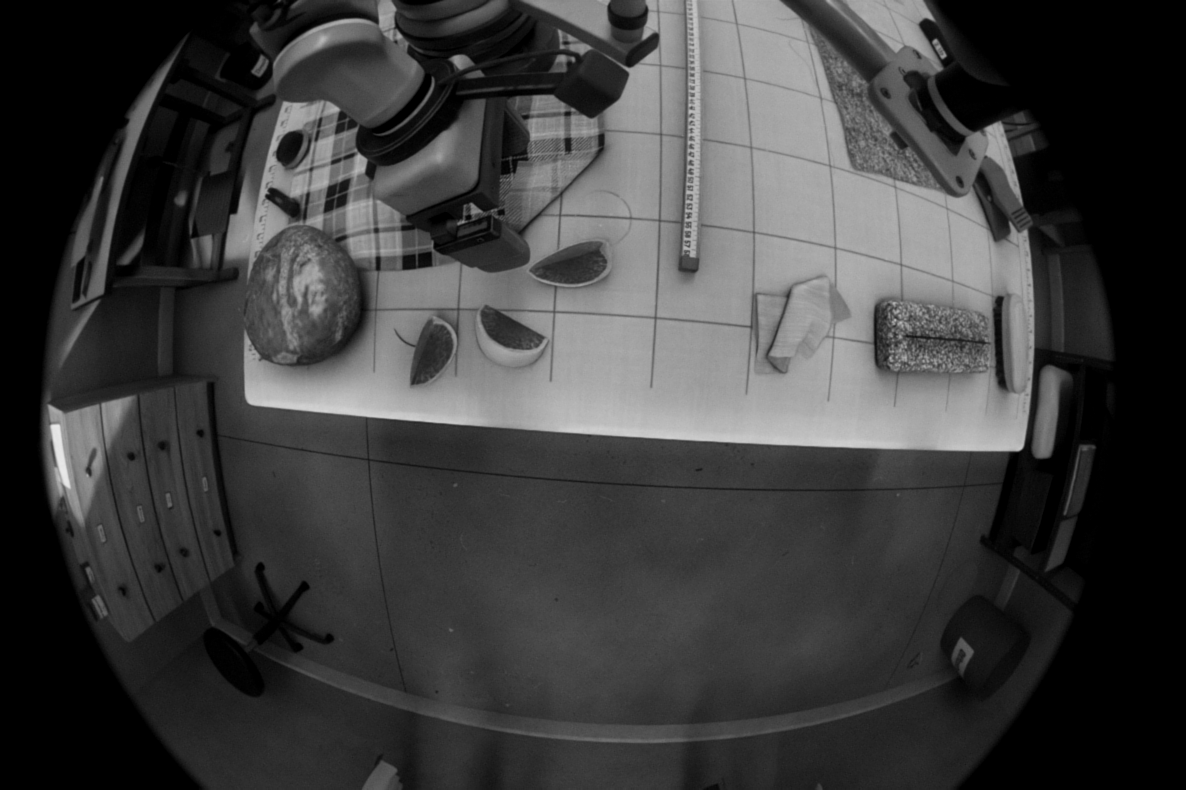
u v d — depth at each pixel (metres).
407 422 1.400
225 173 1.174
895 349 0.391
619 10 0.222
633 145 0.416
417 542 1.467
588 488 1.393
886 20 0.334
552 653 1.506
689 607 1.440
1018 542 1.169
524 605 1.477
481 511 1.429
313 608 1.572
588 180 0.425
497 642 1.514
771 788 1.090
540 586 1.460
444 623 1.517
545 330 0.452
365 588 1.522
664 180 0.420
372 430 1.413
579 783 1.223
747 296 0.433
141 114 0.528
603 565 1.432
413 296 0.455
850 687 1.479
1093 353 0.799
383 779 0.815
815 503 1.354
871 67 0.109
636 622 1.461
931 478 1.310
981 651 1.060
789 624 1.433
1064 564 0.817
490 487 1.414
